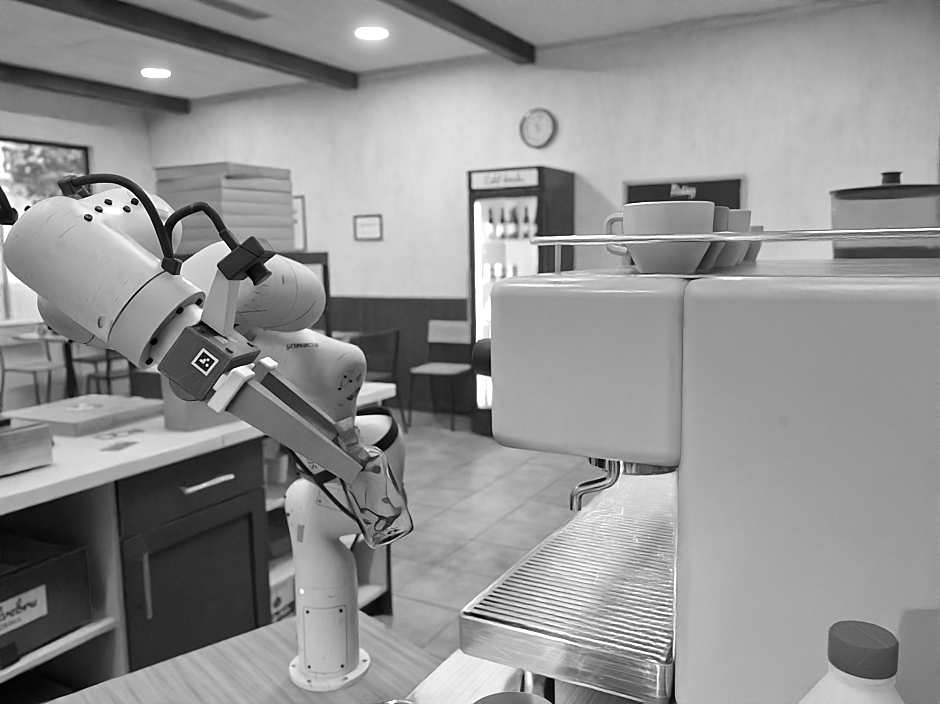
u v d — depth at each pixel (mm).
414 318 6675
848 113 4913
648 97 5503
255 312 809
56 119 7116
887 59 4776
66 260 560
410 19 5094
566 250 5739
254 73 6546
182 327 577
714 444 658
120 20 4605
